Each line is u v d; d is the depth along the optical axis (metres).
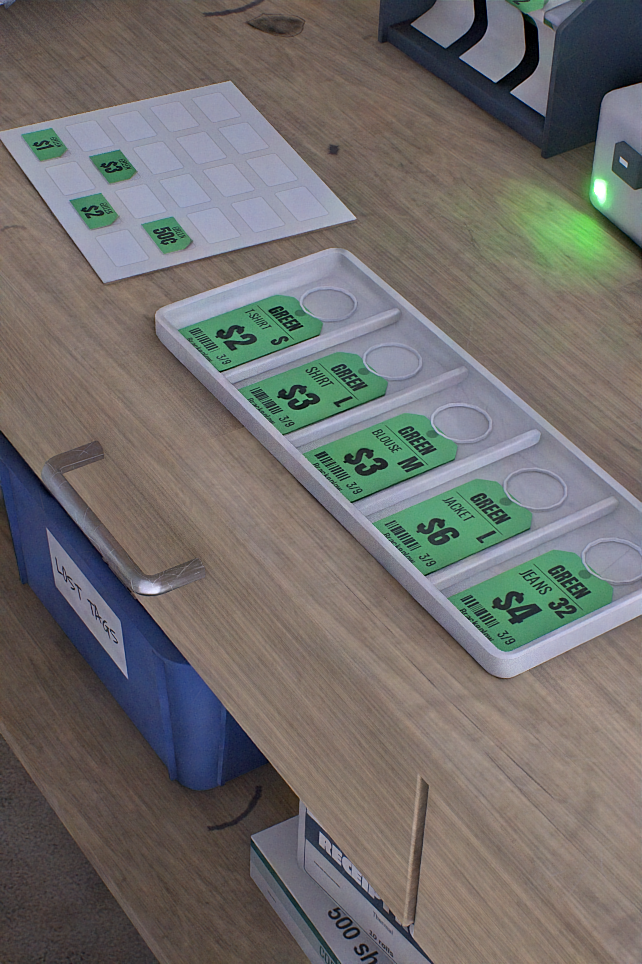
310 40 1.129
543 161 1.040
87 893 1.813
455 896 0.826
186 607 0.977
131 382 0.889
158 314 0.904
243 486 0.838
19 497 1.725
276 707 0.922
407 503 0.828
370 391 0.881
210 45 1.121
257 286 0.931
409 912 0.878
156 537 0.980
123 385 0.887
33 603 1.808
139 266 0.952
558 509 0.828
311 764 0.910
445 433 0.863
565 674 0.762
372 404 0.866
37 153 1.024
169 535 0.964
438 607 0.773
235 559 0.825
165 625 1.011
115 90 1.080
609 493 0.829
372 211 0.999
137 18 1.142
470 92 1.078
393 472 0.840
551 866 0.693
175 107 1.065
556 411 0.883
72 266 0.955
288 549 0.810
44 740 1.685
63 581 1.707
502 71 1.076
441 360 0.900
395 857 0.865
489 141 1.053
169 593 0.991
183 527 0.945
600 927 0.674
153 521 0.976
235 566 0.907
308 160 1.033
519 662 0.753
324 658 0.783
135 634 1.586
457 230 0.989
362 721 0.846
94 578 1.623
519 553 0.805
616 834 0.704
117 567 0.939
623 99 0.952
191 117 1.057
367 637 0.774
